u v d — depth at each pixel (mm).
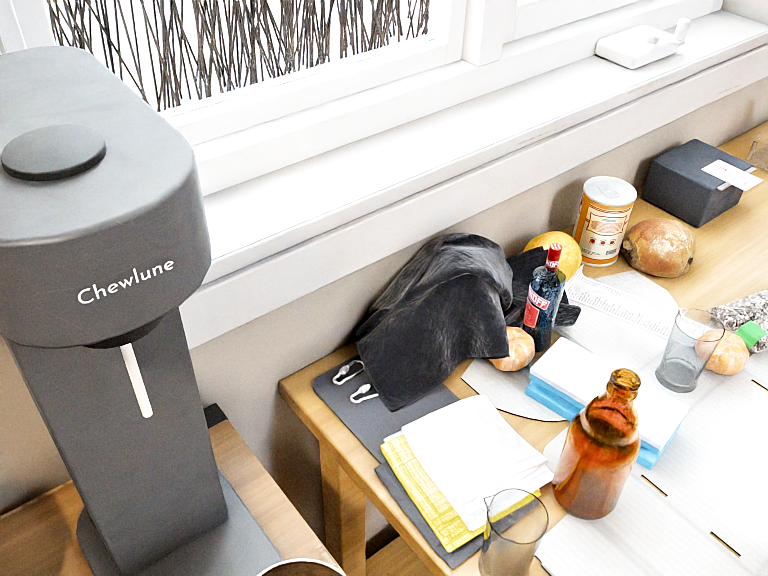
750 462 752
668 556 668
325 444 783
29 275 274
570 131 922
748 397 822
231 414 812
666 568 659
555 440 769
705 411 804
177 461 536
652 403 753
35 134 318
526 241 1029
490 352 804
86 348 424
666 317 923
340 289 814
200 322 684
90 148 309
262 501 663
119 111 345
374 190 764
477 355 825
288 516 652
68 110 345
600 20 1055
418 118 893
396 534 1318
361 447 761
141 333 344
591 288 965
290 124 785
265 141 762
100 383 445
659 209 1123
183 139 326
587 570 656
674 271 975
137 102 353
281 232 702
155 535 569
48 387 421
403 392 805
